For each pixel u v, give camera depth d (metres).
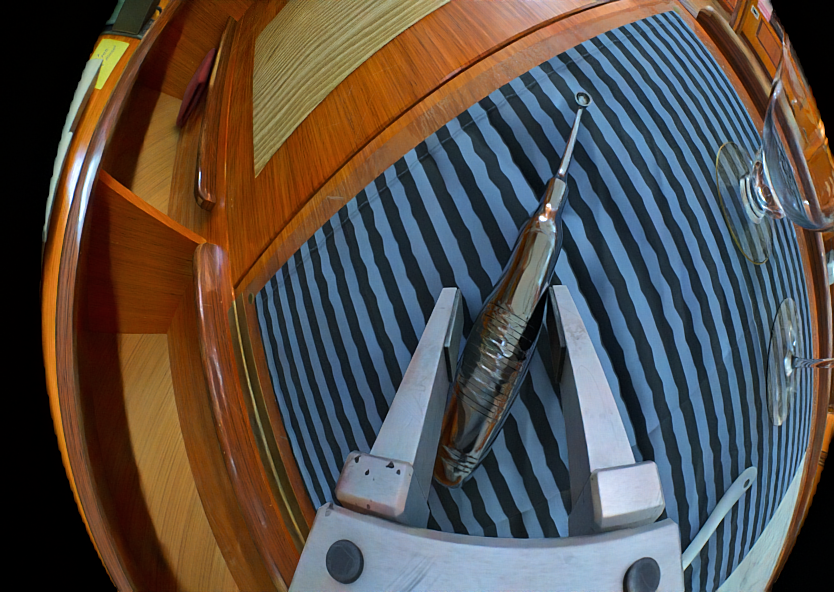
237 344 0.192
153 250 0.168
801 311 0.057
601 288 0.116
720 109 0.092
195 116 0.318
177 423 0.238
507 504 0.119
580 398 0.066
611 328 0.113
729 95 0.087
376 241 0.152
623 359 0.110
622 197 0.115
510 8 0.145
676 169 0.105
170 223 0.171
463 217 0.138
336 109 0.179
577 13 0.133
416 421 0.069
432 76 0.156
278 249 0.183
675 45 0.103
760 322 0.079
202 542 0.188
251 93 0.233
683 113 0.103
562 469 0.113
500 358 0.099
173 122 0.340
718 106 0.092
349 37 0.185
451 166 0.143
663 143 0.108
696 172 0.101
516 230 0.130
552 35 0.134
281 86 0.209
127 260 0.141
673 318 0.103
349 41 0.184
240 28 0.313
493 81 0.143
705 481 0.085
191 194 0.265
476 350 0.103
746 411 0.079
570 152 0.116
